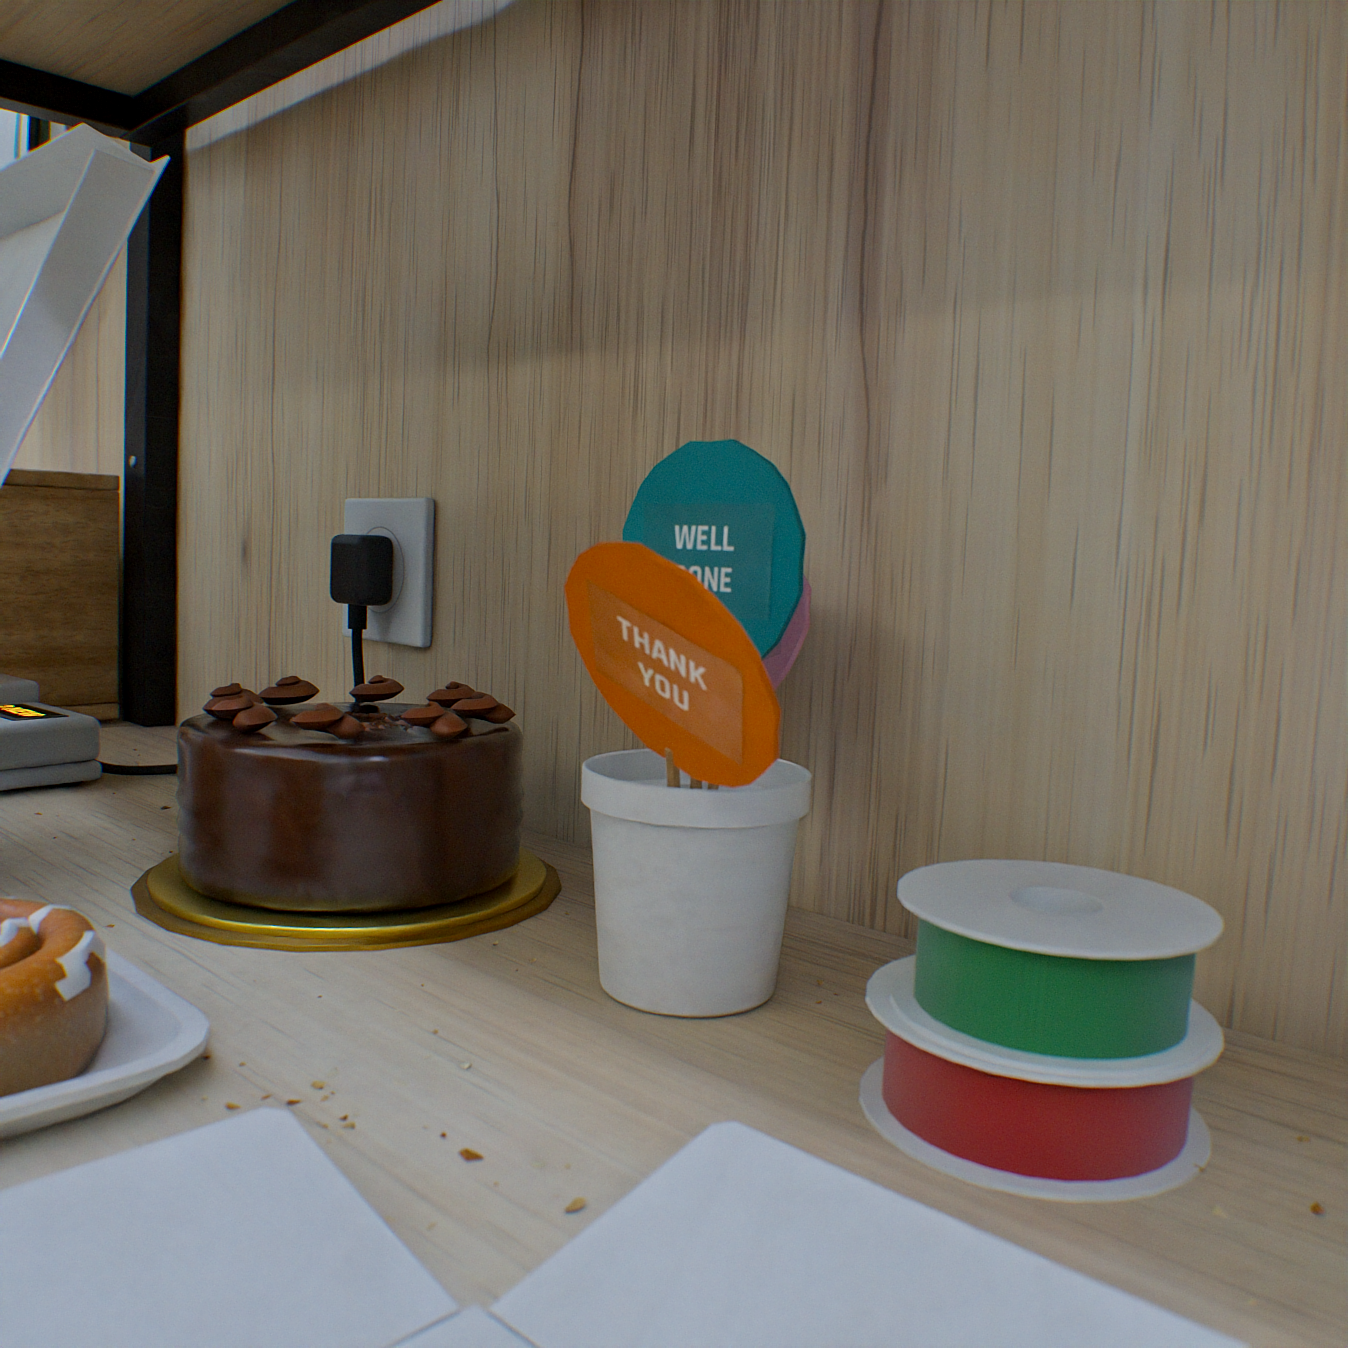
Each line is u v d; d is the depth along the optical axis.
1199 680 0.380
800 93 0.477
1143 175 0.384
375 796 0.430
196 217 0.846
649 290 0.540
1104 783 0.403
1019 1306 0.203
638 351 0.546
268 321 0.778
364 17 0.614
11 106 0.752
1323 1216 0.262
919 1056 0.293
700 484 0.383
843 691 0.476
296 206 0.749
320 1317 0.208
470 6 0.621
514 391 0.608
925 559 0.447
